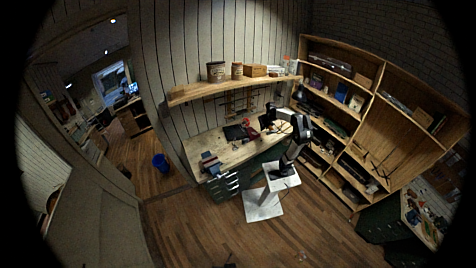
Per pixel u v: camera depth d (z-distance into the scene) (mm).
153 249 496
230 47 751
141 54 393
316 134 1462
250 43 812
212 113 1018
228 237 920
